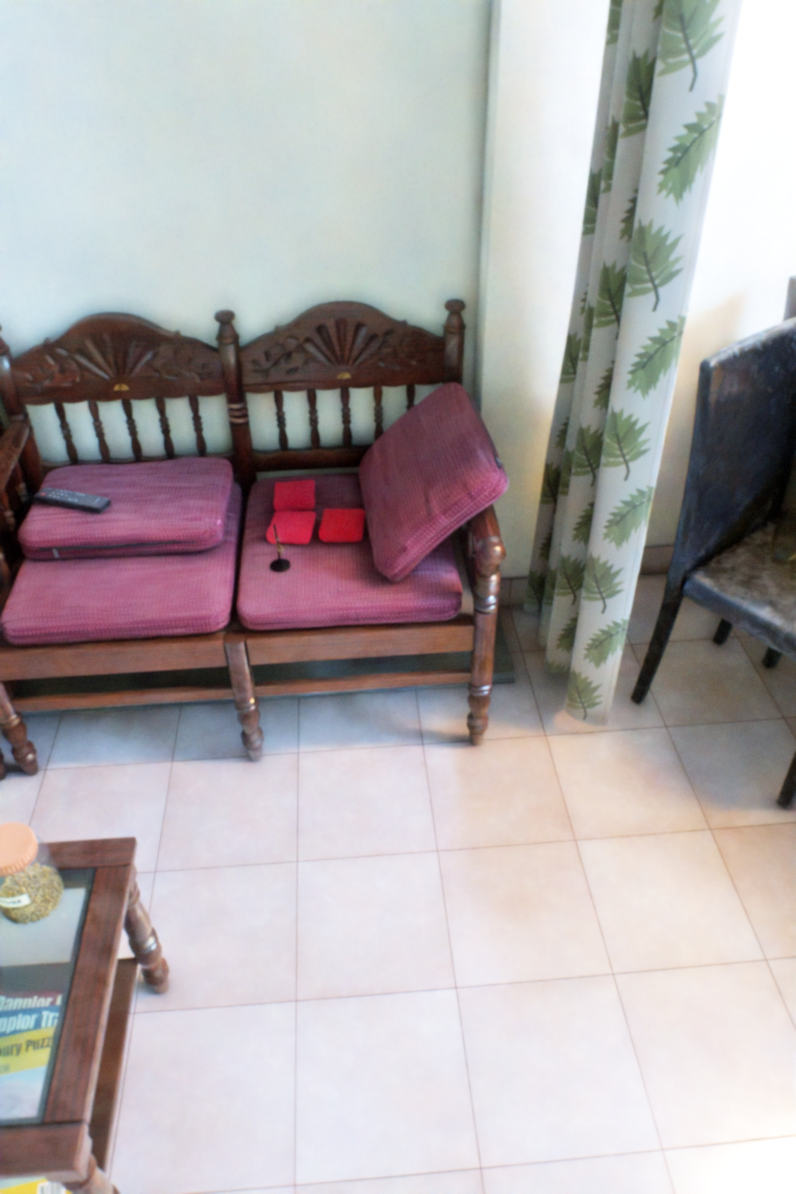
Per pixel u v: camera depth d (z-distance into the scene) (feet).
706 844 6.088
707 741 6.834
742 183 6.286
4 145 5.764
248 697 6.257
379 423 7.105
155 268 6.361
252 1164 4.568
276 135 5.861
